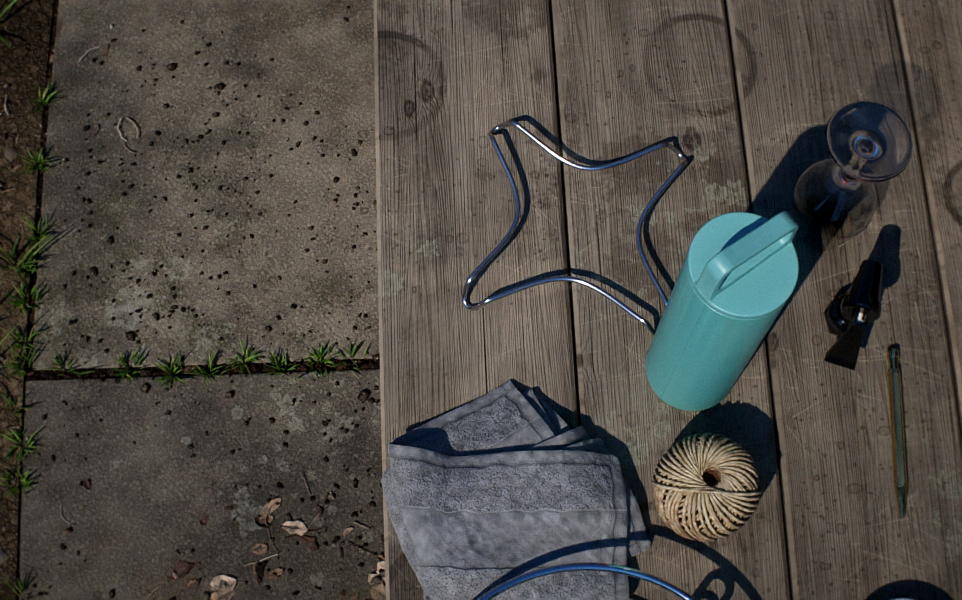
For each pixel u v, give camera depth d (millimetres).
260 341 1961
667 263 1174
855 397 1139
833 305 1138
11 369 1931
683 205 1191
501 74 1229
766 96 1228
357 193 2034
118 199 2029
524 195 1191
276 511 1883
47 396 1927
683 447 1069
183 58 2106
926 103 1230
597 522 1072
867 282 1082
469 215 1184
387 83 1223
